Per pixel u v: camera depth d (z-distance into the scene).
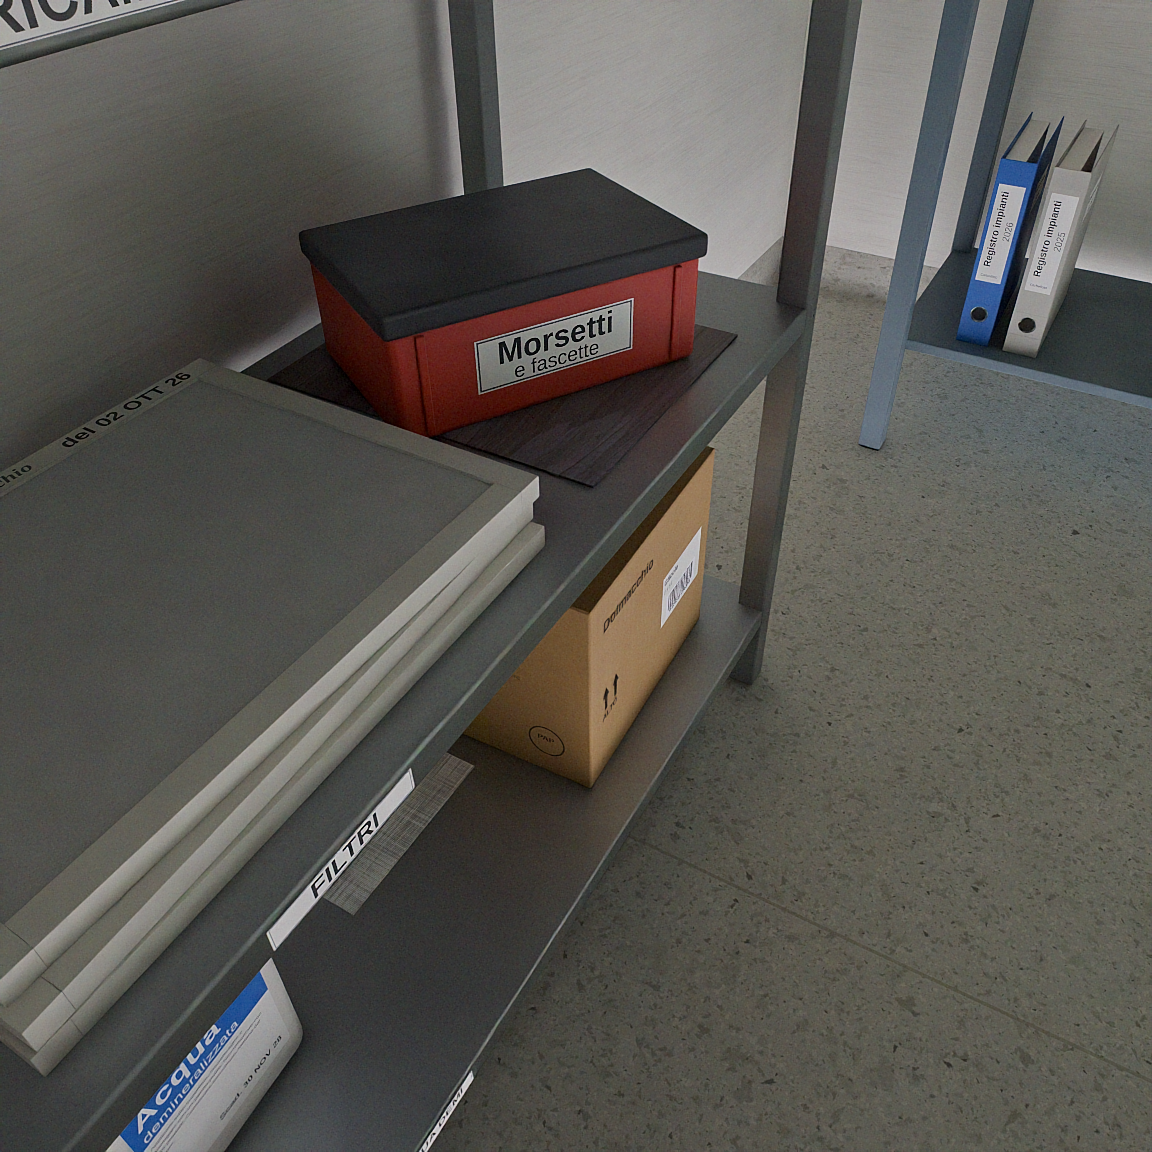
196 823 0.496
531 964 0.914
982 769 1.244
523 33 1.181
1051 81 1.826
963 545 1.580
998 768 1.245
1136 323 1.767
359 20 0.948
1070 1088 0.949
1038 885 1.118
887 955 1.059
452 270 0.789
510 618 0.660
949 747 1.272
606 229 0.847
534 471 0.788
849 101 2.033
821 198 0.923
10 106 0.688
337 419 0.751
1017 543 1.582
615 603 0.947
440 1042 0.860
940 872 1.134
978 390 1.941
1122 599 1.477
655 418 0.839
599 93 1.377
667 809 1.208
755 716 1.318
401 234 0.847
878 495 1.685
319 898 0.531
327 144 0.965
